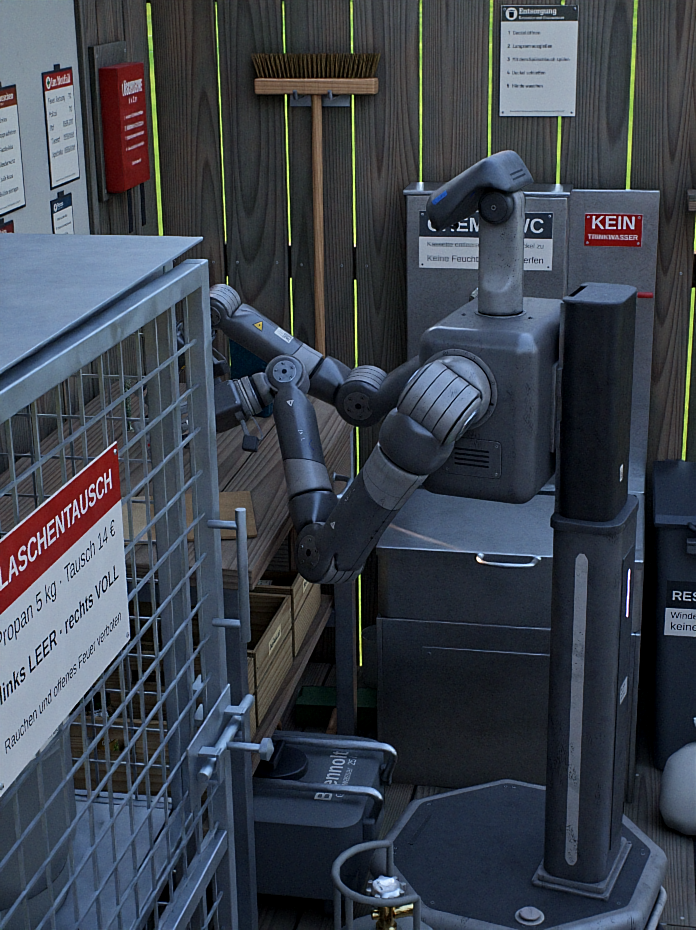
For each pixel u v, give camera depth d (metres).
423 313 3.513
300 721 3.667
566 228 3.394
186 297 1.628
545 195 3.371
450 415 2.186
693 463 3.550
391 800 3.345
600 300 2.272
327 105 3.531
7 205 2.762
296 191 3.614
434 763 3.379
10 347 1.243
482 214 2.319
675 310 3.539
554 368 2.339
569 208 3.481
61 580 1.298
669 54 3.363
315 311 3.633
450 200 2.282
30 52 2.840
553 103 3.438
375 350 3.703
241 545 1.703
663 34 3.352
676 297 3.529
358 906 2.978
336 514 2.343
